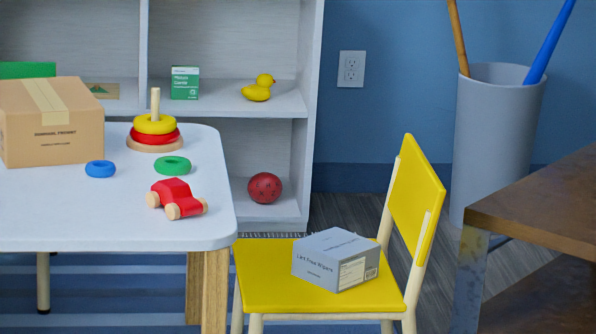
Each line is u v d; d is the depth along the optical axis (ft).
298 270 8.417
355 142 12.075
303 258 8.356
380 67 11.806
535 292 9.276
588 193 8.764
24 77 9.958
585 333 8.720
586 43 11.931
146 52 10.485
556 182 8.931
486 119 11.032
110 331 9.426
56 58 11.382
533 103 11.033
